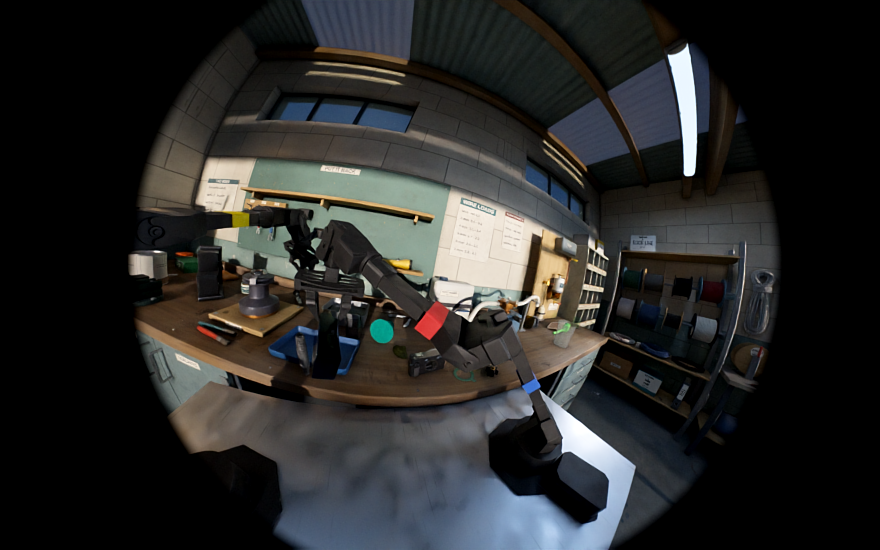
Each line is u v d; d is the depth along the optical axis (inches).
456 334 7.16
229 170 14.60
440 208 37.89
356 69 23.01
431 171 36.84
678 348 22.79
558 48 13.74
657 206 37.32
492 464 6.74
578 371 28.18
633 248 43.85
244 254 20.30
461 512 3.20
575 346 27.53
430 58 25.25
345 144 27.97
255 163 17.86
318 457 4.23
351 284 10.72
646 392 24.39
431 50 22.45
